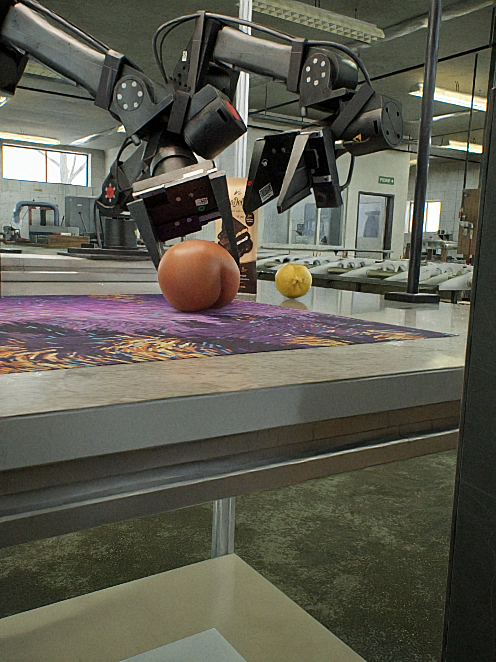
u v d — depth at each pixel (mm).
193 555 1958
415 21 6239
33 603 1676
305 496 2453
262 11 5505
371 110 803
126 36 7091
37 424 275
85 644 1151
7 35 824
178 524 2166
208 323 599
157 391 322
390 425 415
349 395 377
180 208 735
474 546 256
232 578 1392
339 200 878
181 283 656
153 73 8558
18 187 15242
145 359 405
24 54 830
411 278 962
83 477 301
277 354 446
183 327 564
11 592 1723
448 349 503
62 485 297
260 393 340
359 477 2682
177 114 758
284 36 867
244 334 536
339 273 5060
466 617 261
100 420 291
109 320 591
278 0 5390
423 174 940
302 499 2423
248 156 10594
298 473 376
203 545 2024
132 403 300
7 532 285
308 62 847
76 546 1987
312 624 1237
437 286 3856
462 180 15597
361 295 1050
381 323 658
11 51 882
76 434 286
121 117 779
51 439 280
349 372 392
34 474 288
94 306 706
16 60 888
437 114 10417
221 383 346
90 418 288
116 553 1952
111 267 1120
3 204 15110
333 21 5697
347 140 828
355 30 5871
